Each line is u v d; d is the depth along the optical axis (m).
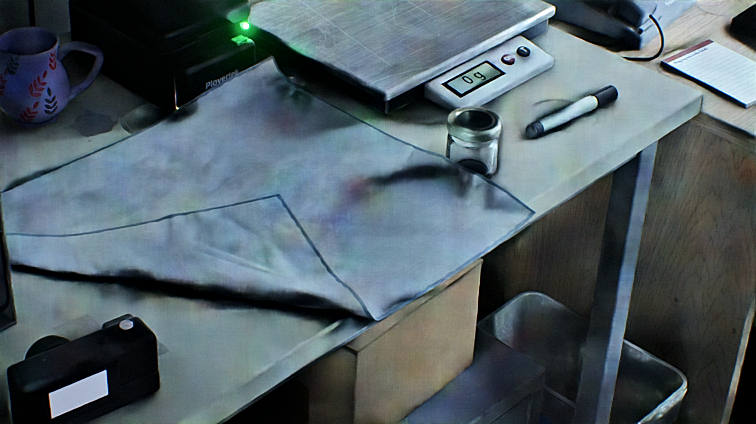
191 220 1.443
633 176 1.733
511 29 1.719
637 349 2.204
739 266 2.062
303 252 1.409
